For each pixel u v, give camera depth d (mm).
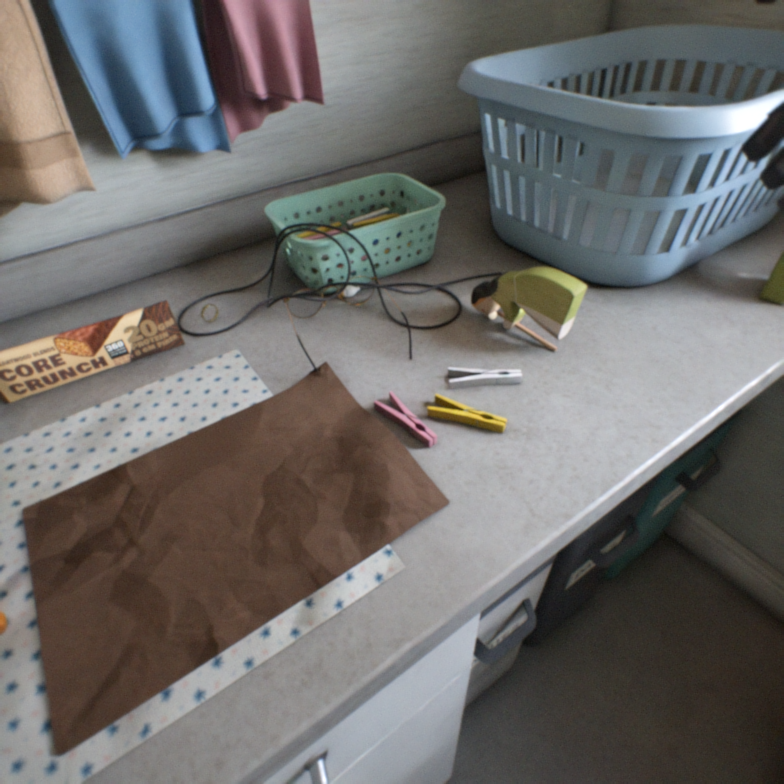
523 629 812
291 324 605
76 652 331
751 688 1086
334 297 593
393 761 553
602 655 1147
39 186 499
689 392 489
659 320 579
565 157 554
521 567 372
